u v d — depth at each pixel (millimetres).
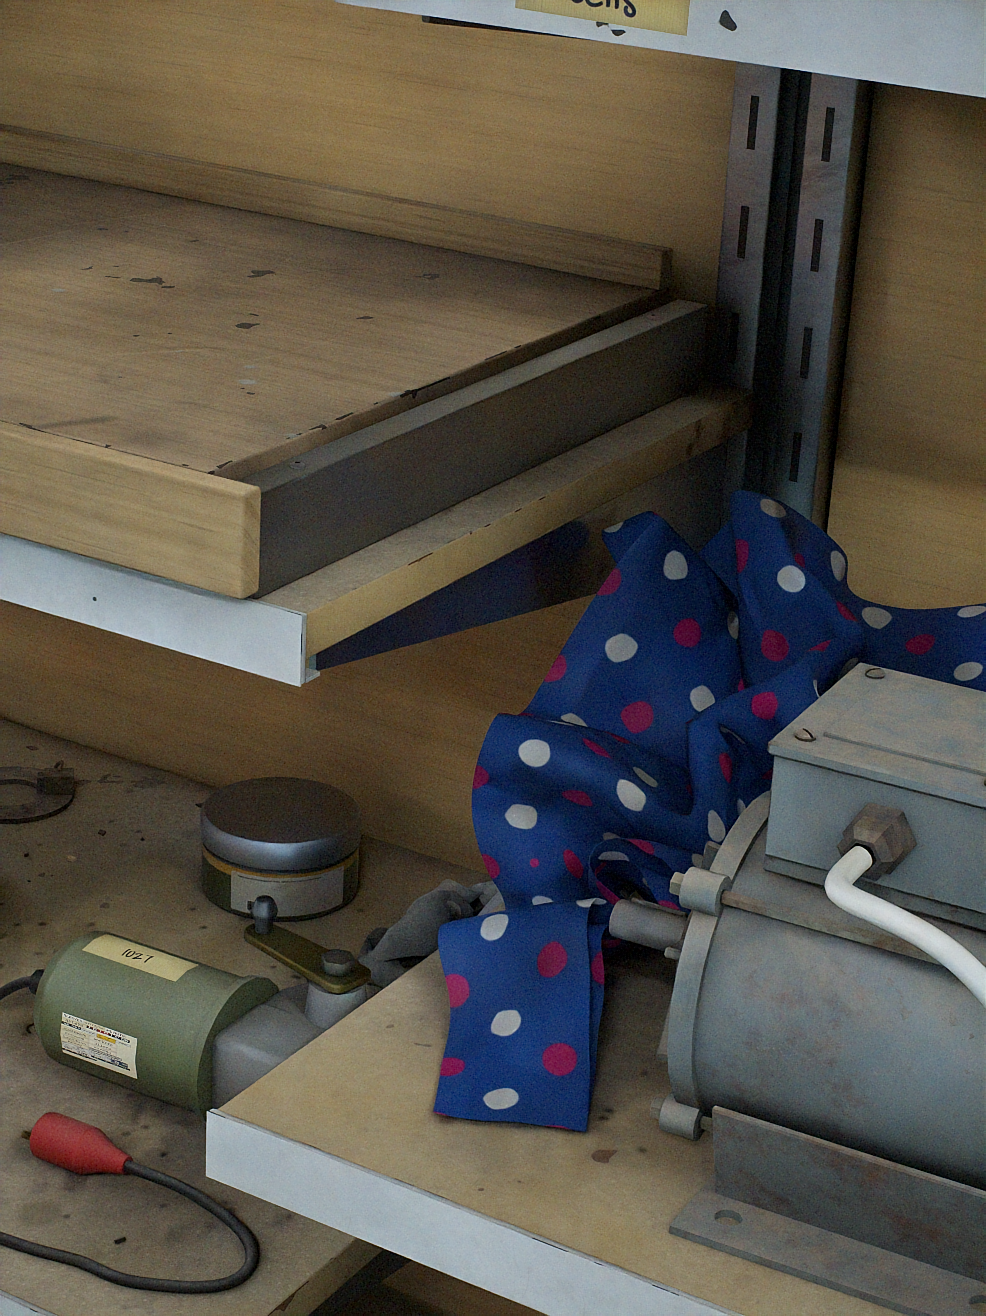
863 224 1196
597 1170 923
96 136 1409
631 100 1238
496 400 1061
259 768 1482
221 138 1367
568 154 1264
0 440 965
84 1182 1111
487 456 1066
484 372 1088
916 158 1173
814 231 1191
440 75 1287
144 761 1526
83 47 1395
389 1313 1516
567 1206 902
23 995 1253
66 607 989
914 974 845
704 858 898
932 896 839
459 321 1142
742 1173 895
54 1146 1110
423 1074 976
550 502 1077
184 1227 1085
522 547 1093
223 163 1371
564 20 808
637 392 1170
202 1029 1122
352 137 1324
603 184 1259
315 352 1085
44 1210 1091
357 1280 1122
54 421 979
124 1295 1040
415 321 1138
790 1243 883
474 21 824
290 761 1469
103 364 1052
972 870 829
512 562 1089
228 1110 947
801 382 1217
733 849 883
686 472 1215
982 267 1172
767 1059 868
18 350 1064
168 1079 1134
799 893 870
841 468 1238
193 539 931
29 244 1230
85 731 1544
